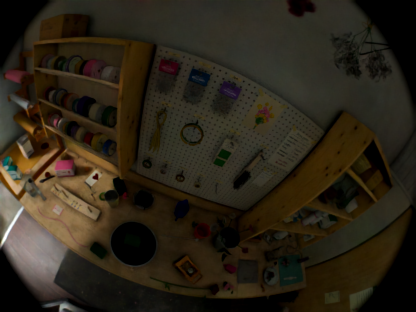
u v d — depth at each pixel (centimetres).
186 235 88.3
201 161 76.8
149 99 58.1
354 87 37.1
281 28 33.7
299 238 103.9
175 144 72.1
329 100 46.1
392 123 34.9
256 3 29.2
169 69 46.6
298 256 98.2
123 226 72.4
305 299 75.8
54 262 69.4
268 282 73.9
